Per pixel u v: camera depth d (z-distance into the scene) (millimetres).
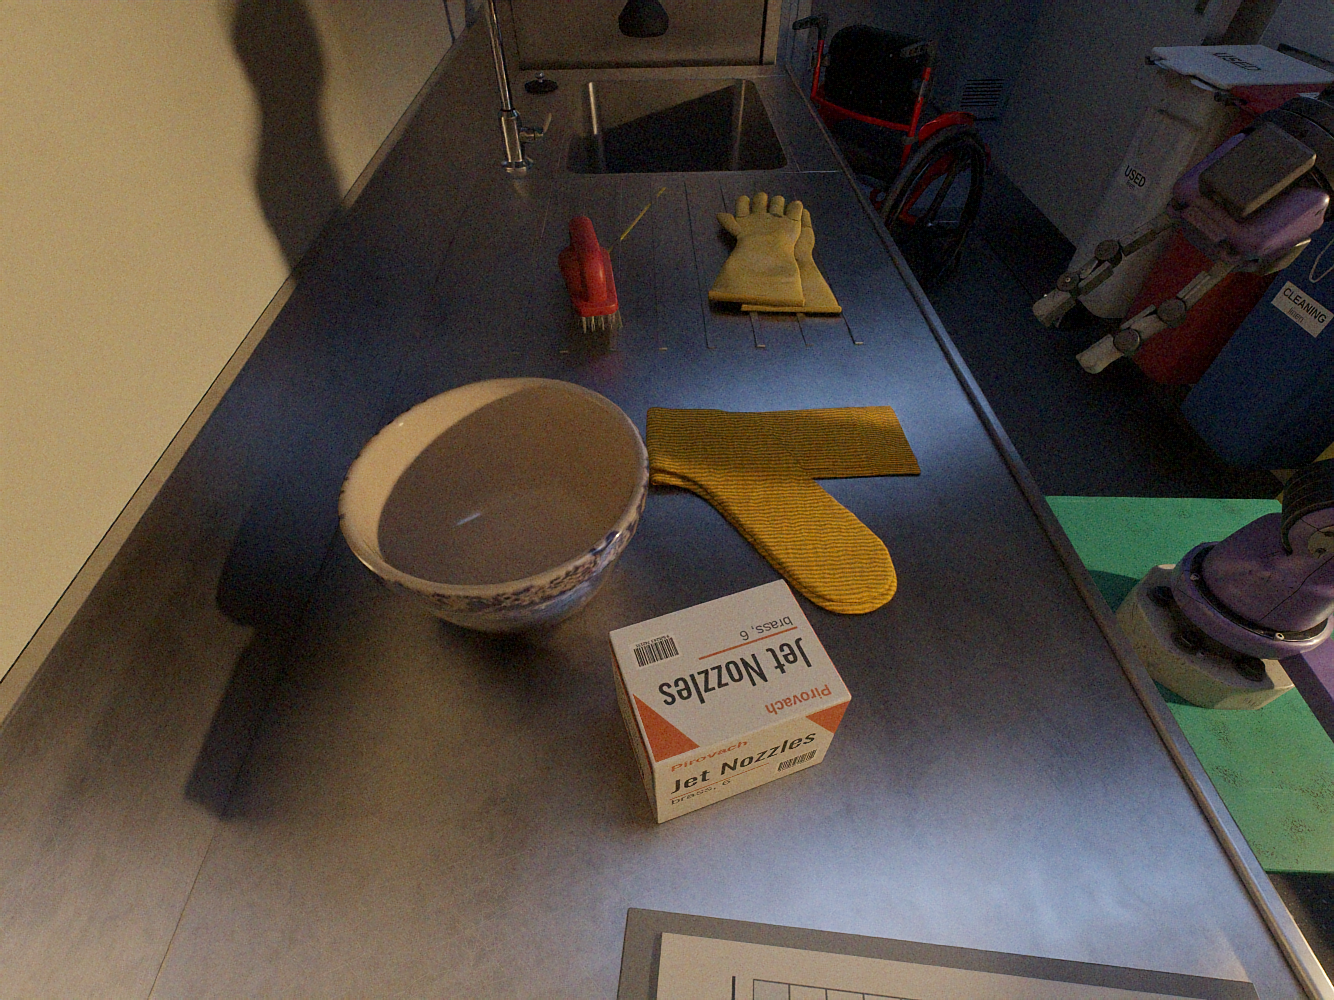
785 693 337
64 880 283
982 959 333
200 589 373
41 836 274
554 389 490
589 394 479
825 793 391
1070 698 431
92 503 320
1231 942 339
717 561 510
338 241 555
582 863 367
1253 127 351
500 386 492
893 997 321
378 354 629
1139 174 1695
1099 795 389
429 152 799
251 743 415
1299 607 544
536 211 941
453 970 334
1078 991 322
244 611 412
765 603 374
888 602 483
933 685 438
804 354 696
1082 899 353
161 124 374
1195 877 359
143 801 328
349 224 576
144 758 329
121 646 317
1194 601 600
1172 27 1763
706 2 1370
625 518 397
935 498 553
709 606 373
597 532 512
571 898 355
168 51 381
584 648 459
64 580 303
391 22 727
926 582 495
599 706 430
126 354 343
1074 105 2173
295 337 482
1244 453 1436
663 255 848
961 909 350
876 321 738
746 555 514
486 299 778
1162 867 363
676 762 317
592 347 709
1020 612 476
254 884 361
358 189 609
